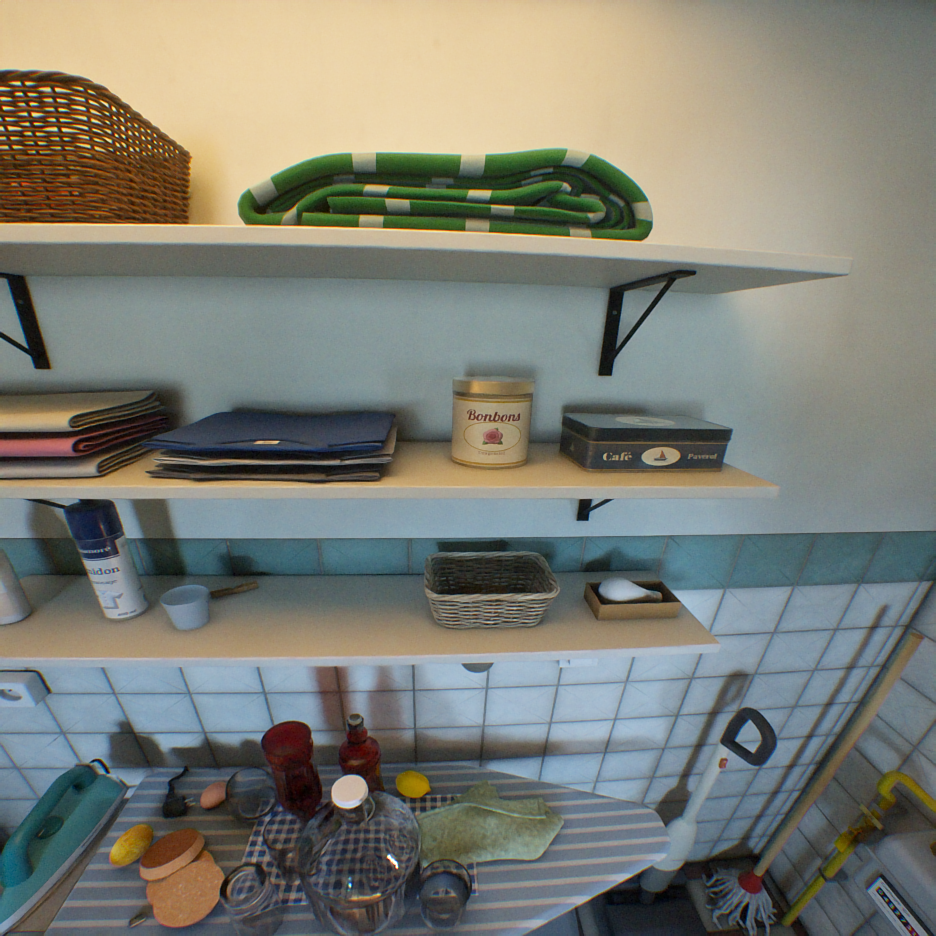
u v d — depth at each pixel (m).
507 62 0.531
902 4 0.527
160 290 0.614
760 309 0.683
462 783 0.932
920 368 0.743
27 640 0.616
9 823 1.103
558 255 0.423
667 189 0.605
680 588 0.909
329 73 0.524
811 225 0.636
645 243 0.422
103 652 0.601
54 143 0.371
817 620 0.981
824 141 0.589
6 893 0.661
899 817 1.005
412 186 0.421
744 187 0.609
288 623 0.684
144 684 0.921
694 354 0.707
